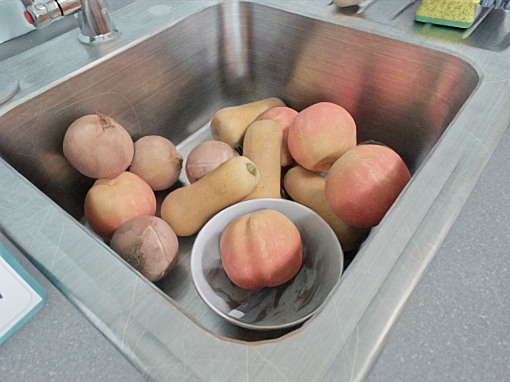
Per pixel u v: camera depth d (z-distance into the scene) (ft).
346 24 1.532
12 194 0.969
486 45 1.387
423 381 0.629
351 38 1.545
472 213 0.858
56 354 0.693
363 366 0.638
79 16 1.446
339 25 1.547
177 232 1.456
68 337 0.714
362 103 1.682
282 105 1.905
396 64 1.487
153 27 1.599
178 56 1.716
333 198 1.203
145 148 1.573
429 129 1.534
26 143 1.334
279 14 1.699
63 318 0.740
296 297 1.302
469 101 1.130
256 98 2.086
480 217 0.849
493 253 0.785
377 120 1.681
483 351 0.656
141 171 1.569
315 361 0.652
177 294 1.375
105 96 1.509
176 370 0.651
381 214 1.140
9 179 1.008
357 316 0.702
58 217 0.908
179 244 1.524
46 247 0.844
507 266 0.763
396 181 1.117
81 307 0.743
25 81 1.352
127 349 0.680
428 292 0.735
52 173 1.455
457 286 0.740
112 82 1.509
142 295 0.756
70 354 0.692
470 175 0.919
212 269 1.307
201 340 0.688
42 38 1.604
